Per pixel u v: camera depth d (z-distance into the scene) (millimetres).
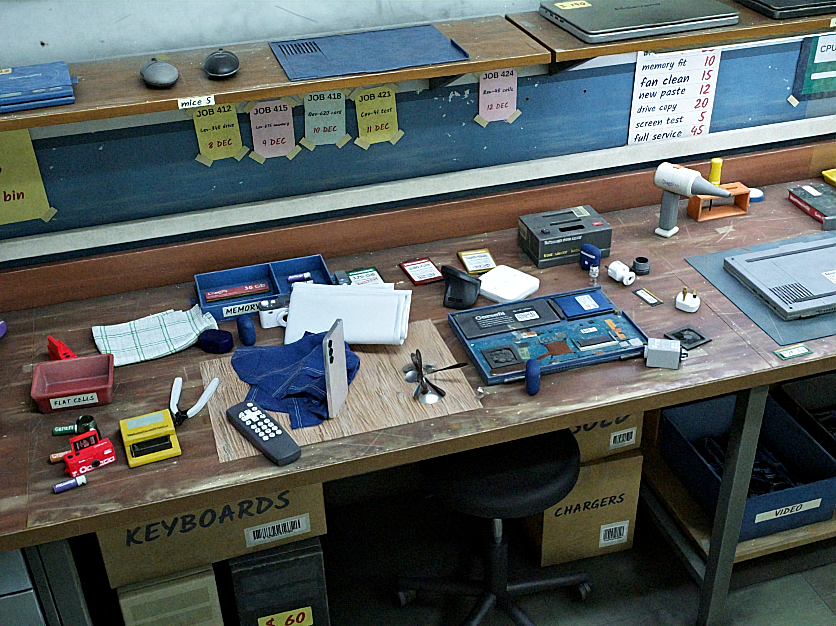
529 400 1766
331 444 1677
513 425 1710
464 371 1845
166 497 1577
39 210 1991
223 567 2461
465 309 2026
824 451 2331
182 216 2066
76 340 1964
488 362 1834
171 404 1762
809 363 1850
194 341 1921
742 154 2422
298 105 2042
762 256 2127
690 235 2270
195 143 2019
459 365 1782
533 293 2072
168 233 2075
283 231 2150
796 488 2229
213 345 1900
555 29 1968
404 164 2181
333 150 2115
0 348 1946
